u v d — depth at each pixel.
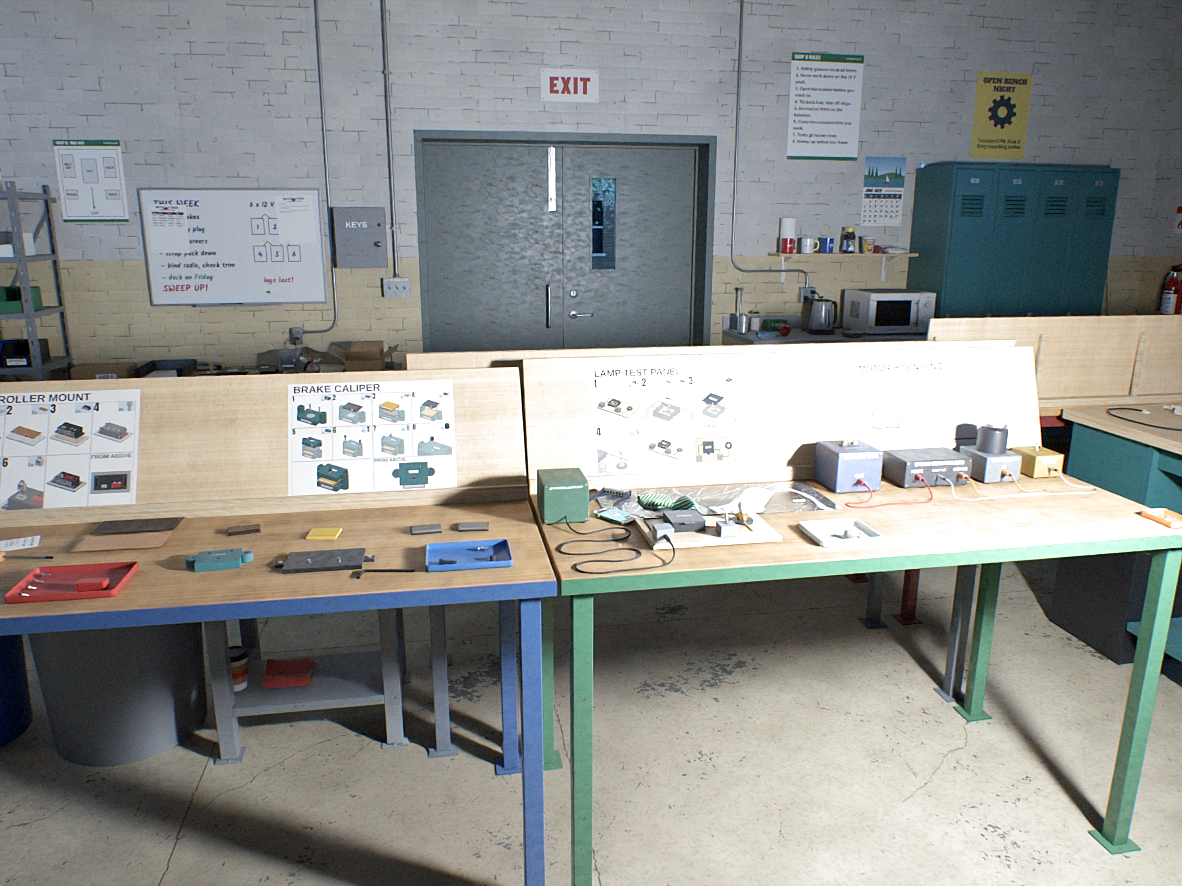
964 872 2.145
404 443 2.204
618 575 1.744
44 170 4.824
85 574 1.726
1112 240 6.150
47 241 4.914
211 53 4.835
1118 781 2.199
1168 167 5.976
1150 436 2.929
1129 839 2.247
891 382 2.474
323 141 5.054
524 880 1.955
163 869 2.149
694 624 3.503
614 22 5.186
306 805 2.397
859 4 5.422
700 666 3.168
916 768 2.565
